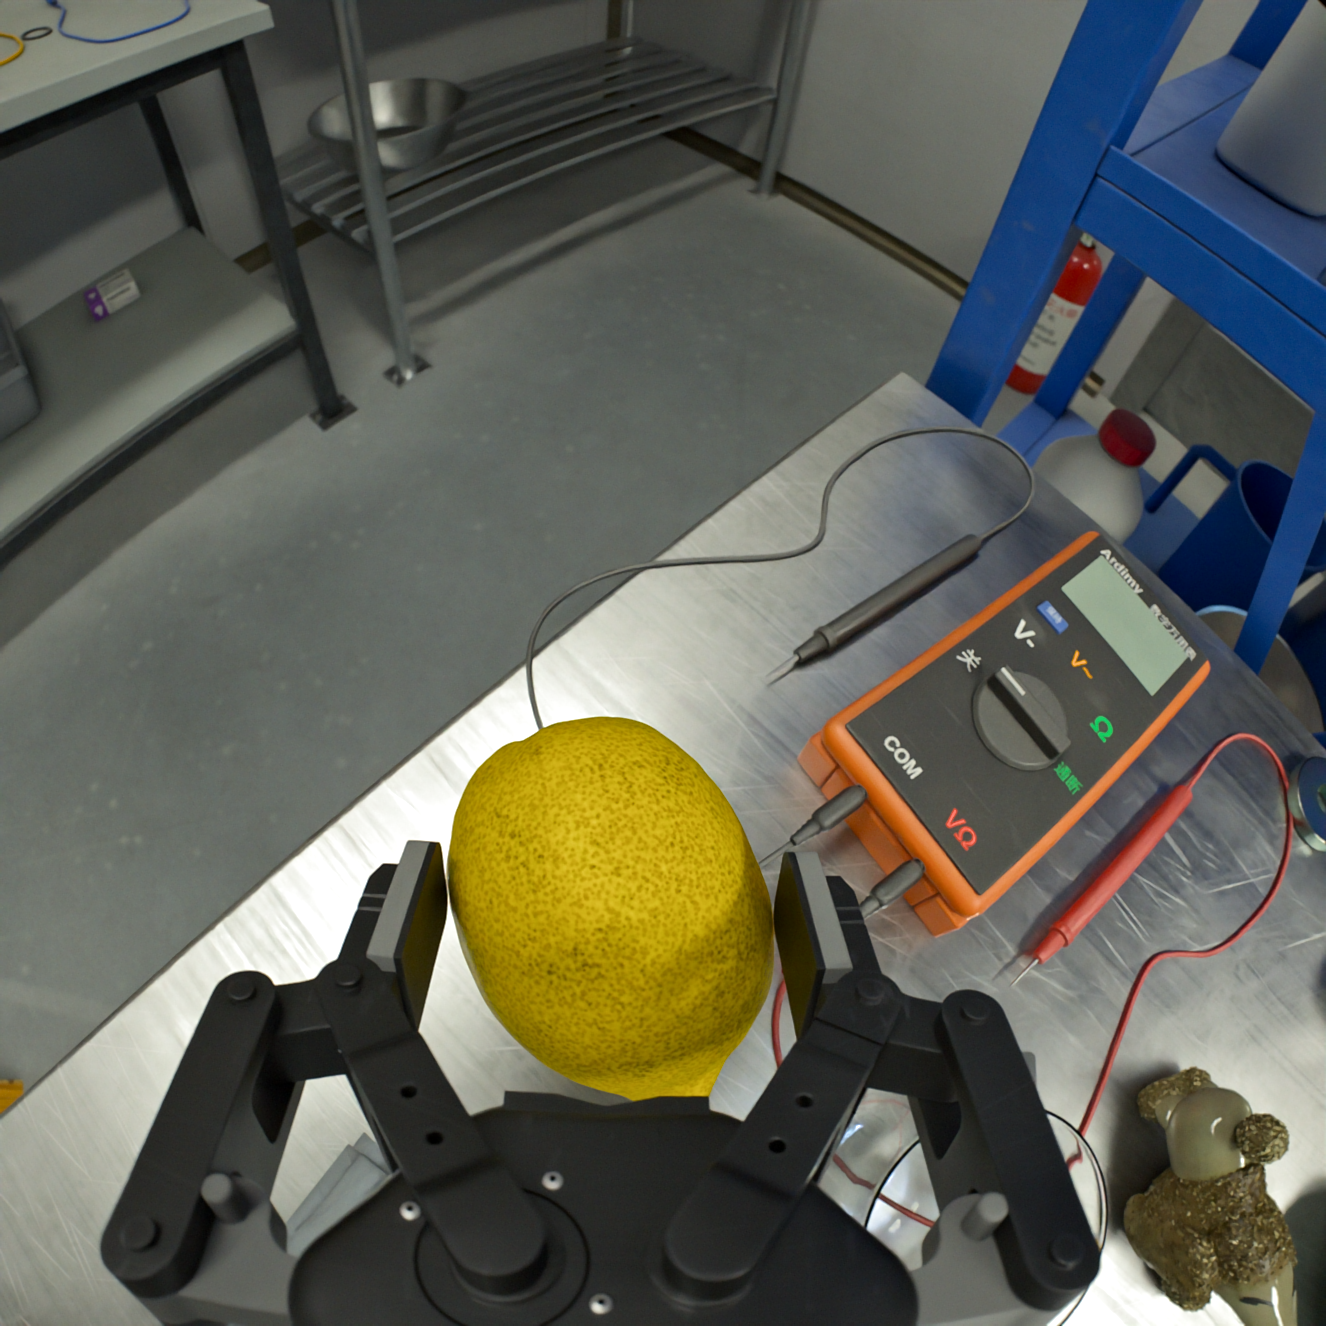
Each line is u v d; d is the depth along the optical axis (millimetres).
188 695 1138
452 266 1617
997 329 363
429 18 1414
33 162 1061
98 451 1044
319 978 125
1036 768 264
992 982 269
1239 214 274
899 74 1398
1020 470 379
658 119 1454
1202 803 305
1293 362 251
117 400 1093
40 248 1176
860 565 343
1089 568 307
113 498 1293
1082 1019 263
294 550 1264
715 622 325
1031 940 276
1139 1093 247
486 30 1540
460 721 299
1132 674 286
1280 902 286
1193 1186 206
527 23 1597
